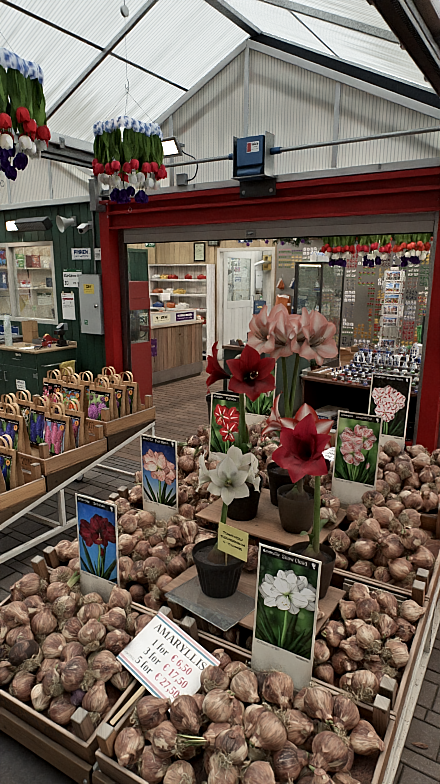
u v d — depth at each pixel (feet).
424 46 7.442
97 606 6.327
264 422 10.371
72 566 7.107
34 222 18.548
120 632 5.930
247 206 14.430
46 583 6.753
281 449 5.735
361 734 4.793
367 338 27.528
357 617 6.081
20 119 7.865
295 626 5.370
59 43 11.807
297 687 5.445
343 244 19.991
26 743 5.589
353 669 5.581
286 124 13.334
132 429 11.644
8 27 10.900
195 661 5.607
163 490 8.028
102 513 6.496
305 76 12.834
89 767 5.122
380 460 8.593
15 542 10.598
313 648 5.291
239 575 6.272
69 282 19.056
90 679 5.446
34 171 18.774
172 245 33.377
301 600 5.297
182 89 15.073
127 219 16.878
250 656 5.798
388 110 11.955
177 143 14.608
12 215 20.092
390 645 5.530
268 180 13.755
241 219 14.444
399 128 11.902
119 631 5.946
